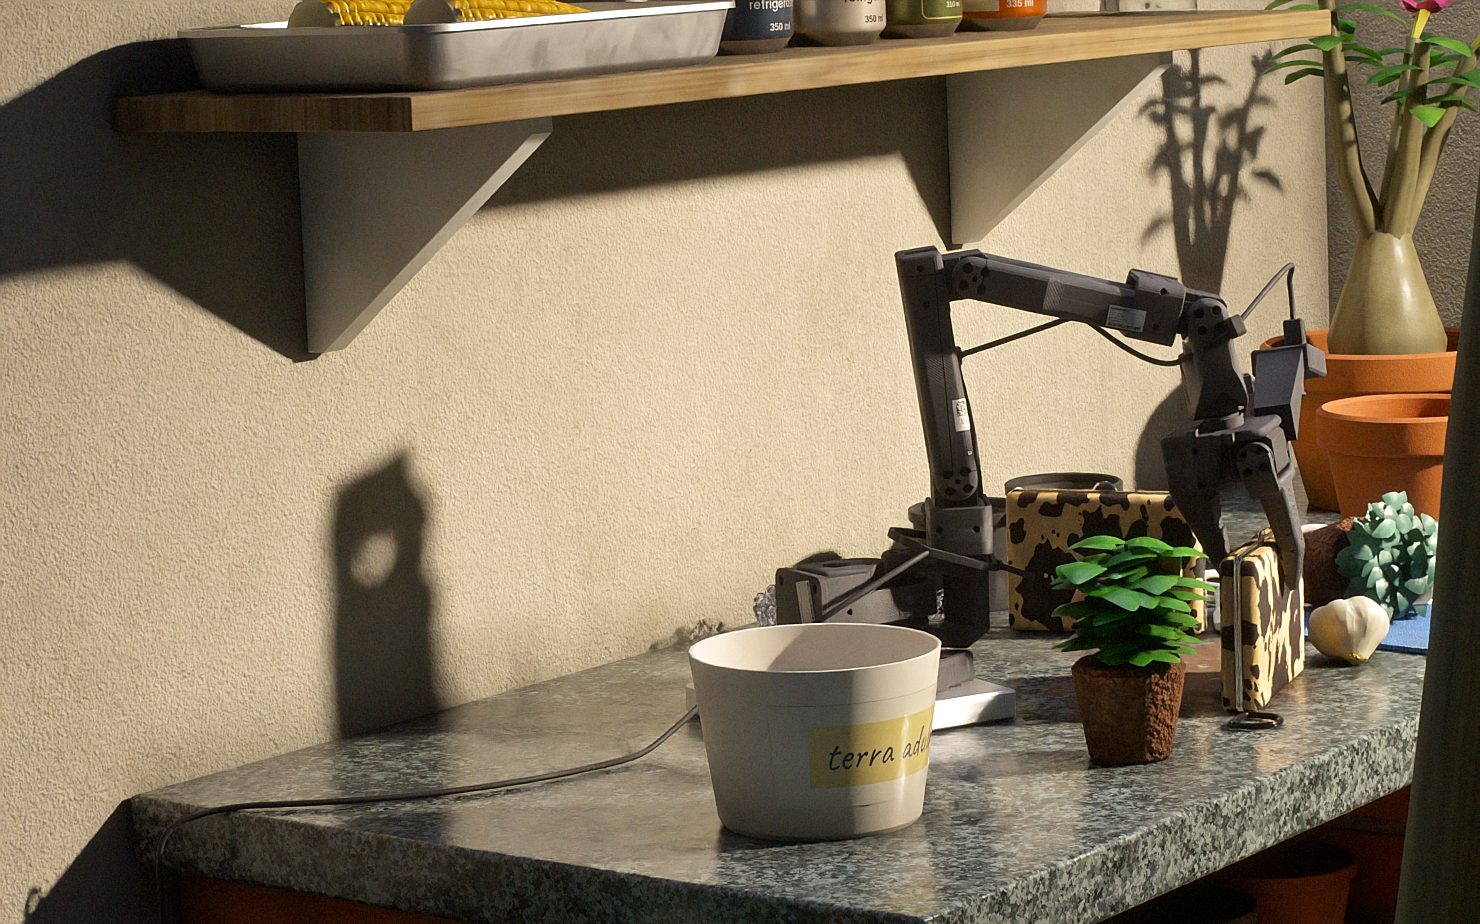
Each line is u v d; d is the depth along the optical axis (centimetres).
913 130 268.5
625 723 226.5
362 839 202.2
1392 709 220.9
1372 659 235.2
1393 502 243.1
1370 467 259.6
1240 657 220.9
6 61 203.3
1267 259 307.7
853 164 263.1
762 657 205.8
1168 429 297.1
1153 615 210.1
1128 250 291.2
